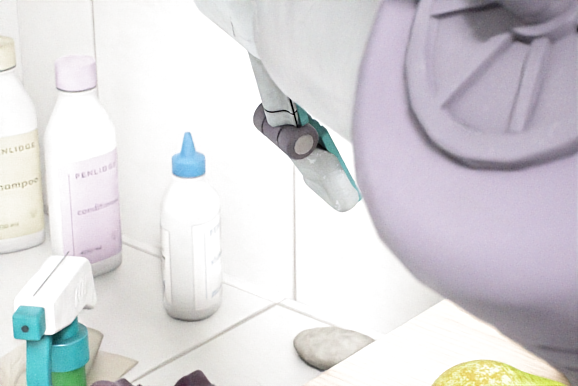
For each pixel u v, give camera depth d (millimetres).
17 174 1602
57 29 1642
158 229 1636
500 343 971
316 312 1514
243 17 580
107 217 1566
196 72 1530
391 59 276
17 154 1595
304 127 640
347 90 312
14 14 1670
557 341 247
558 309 235
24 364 1296
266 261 1548
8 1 1660
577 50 241
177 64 1544
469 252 241
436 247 247
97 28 1602
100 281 1575
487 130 247
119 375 1407
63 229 1548
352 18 310
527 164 239
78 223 1548
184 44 1529
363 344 1394
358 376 937
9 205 1611
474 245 241
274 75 349
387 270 1450
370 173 266
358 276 1475
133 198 1646
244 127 1511
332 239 1482
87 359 1009
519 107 242
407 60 267
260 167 1514
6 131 1582
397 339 976
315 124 654
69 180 1529
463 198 247
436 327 989
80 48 1628
